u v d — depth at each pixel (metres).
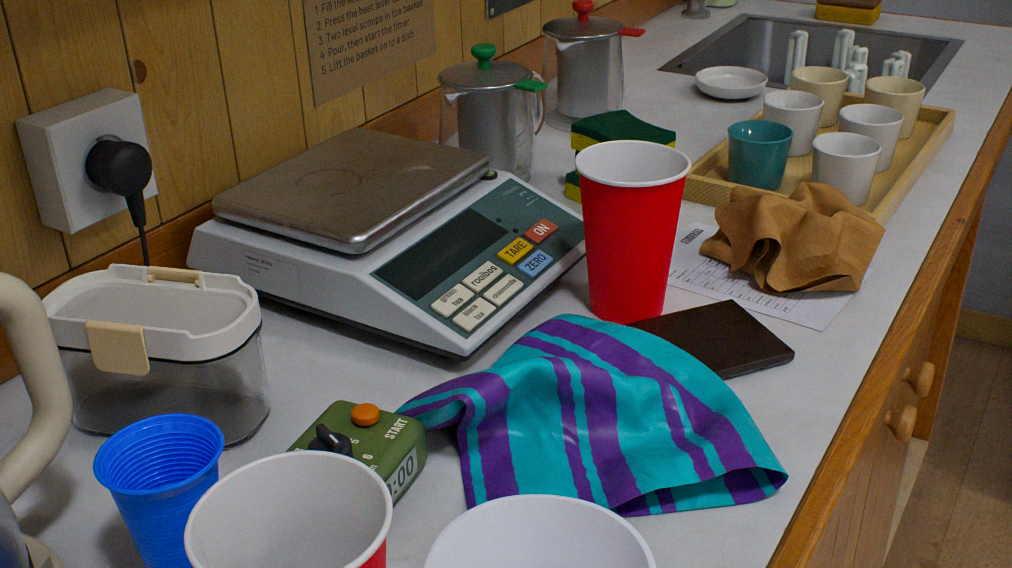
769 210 0.867
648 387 0.692
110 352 0.655
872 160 0.967
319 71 0.995
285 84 0.961
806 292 0.863
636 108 1.282
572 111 1.214
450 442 0.695
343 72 1.027
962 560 1.803
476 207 0.882
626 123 1.003
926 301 0.847
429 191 0.853
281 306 0.864
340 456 0.474
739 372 0.751
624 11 1.567
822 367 0.764
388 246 0.813
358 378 0.766
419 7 1.111
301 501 0.488
